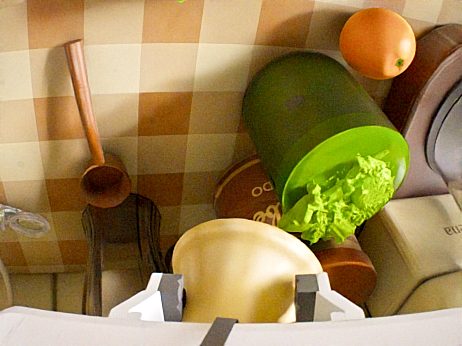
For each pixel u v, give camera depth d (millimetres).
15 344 132
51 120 273
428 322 138
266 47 276
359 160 217
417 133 306
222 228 205
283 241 201
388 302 324
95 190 309
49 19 226
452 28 277
